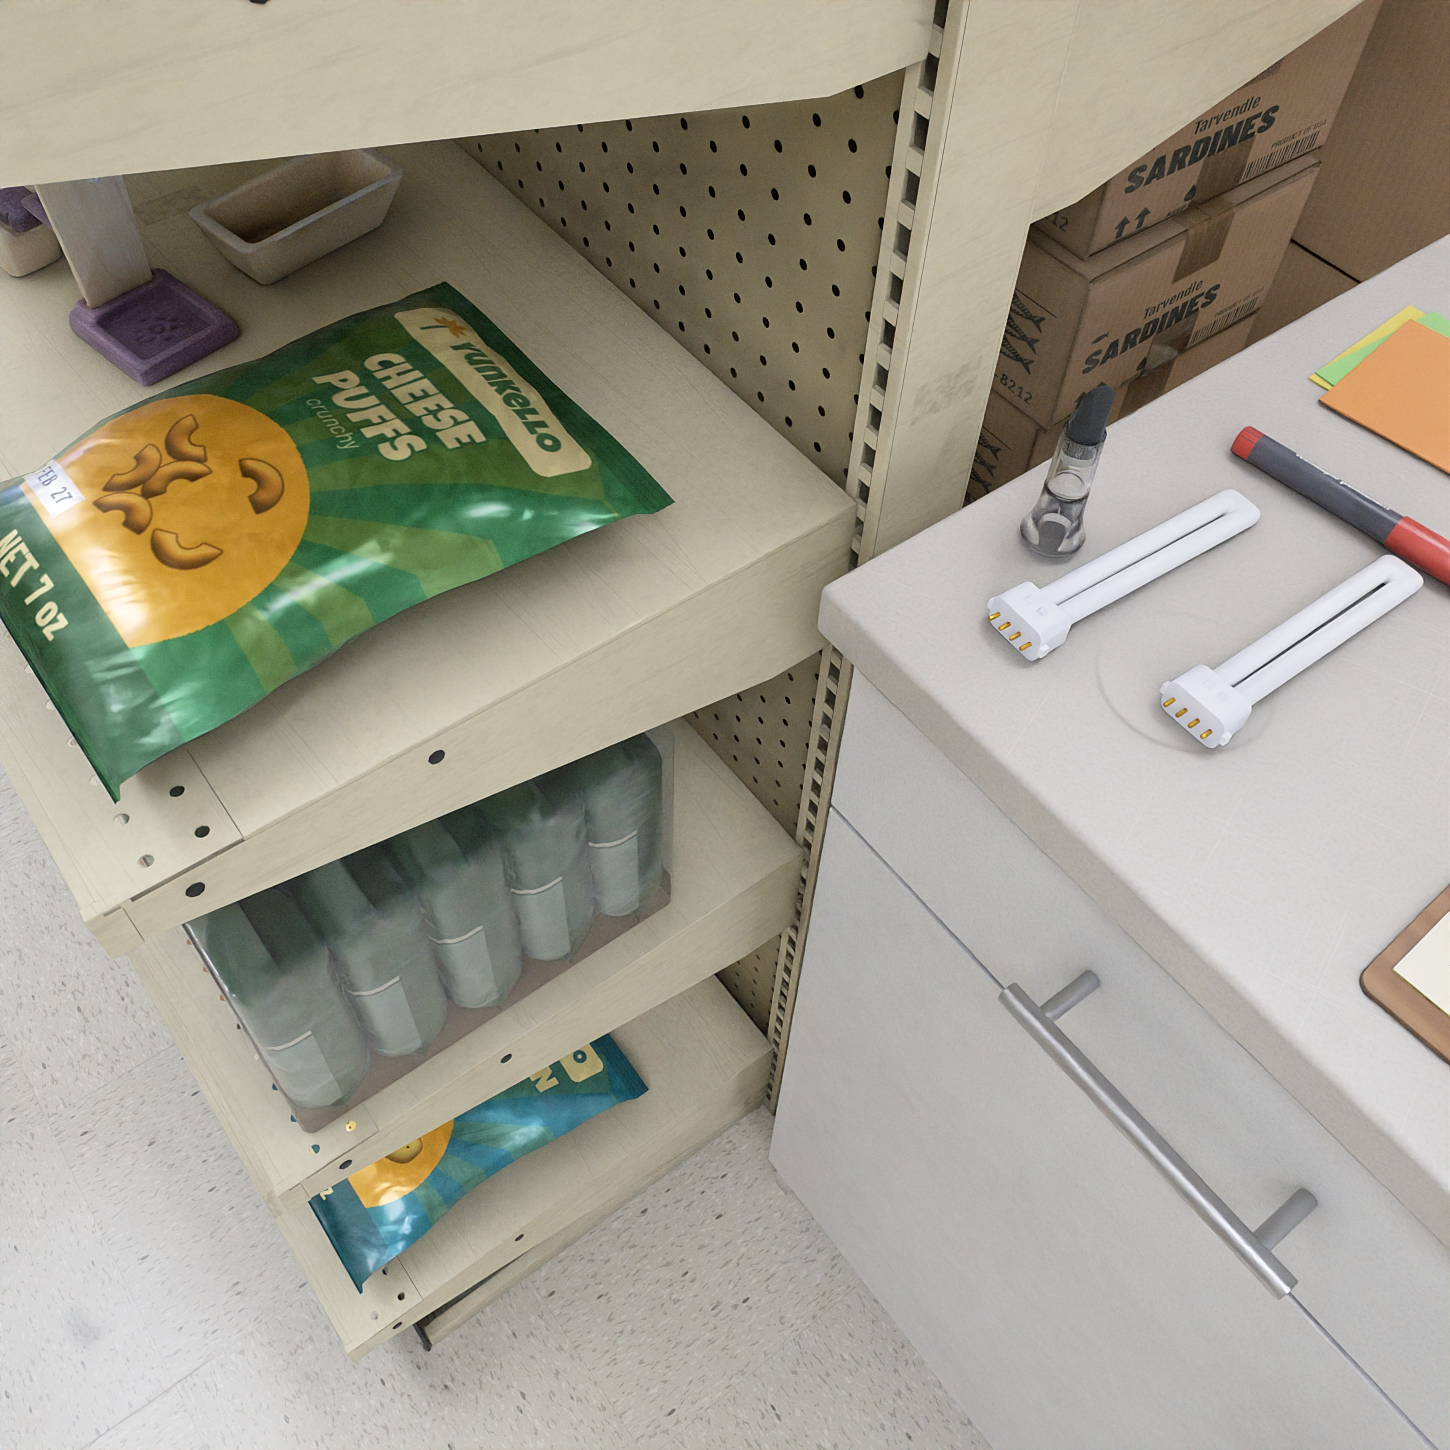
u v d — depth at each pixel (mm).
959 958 765
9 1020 1454
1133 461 710
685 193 753
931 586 653
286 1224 1195
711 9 462
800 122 645
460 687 653
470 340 719
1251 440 701
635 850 901
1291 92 888
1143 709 614
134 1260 1315
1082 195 674
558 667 664
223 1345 1274
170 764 622
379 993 817
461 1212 1206
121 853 594
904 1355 1289
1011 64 554
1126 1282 789
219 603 594
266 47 378
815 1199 1227
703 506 730
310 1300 1300
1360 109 1032
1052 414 953
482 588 691
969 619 642
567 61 441
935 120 555
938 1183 958
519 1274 1296
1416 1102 509
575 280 841
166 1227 1334
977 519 681
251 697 595
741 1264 1333
